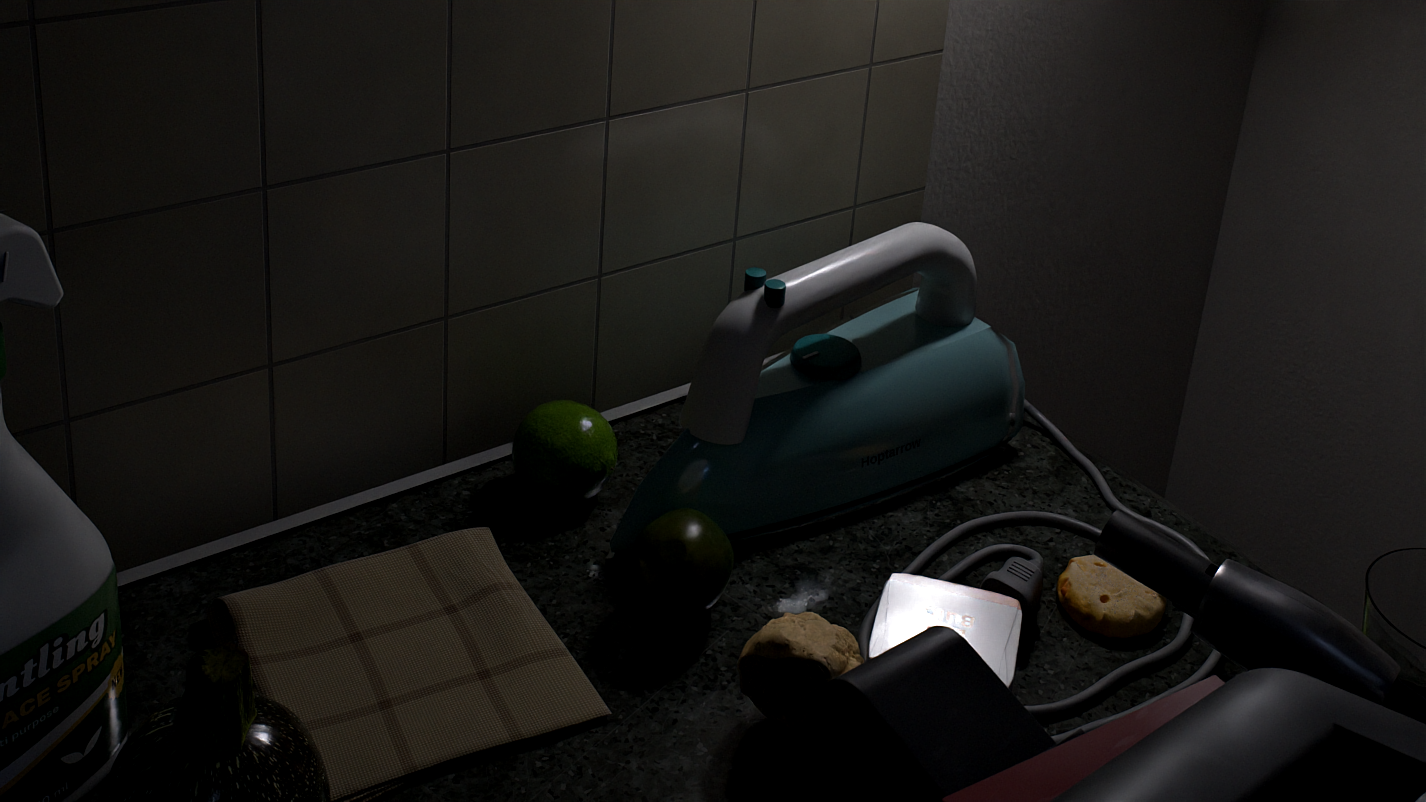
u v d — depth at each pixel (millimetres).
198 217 768
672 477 857
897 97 1050
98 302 751
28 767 648
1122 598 844
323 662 766
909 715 370
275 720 626
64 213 726
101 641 668
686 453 861
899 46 1035
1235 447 1402
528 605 811
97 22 706
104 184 733
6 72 689
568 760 728
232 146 767
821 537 897
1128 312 1332
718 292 1007
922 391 933
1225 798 296
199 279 779
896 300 1003
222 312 793
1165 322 1374
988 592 681
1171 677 815
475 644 787
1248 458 1393
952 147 1117
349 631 786
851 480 909
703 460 863
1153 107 1254
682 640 809
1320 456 1333
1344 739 313
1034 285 1235
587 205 917
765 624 826
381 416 876
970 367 956
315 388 843
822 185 1034
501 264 892
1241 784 299
